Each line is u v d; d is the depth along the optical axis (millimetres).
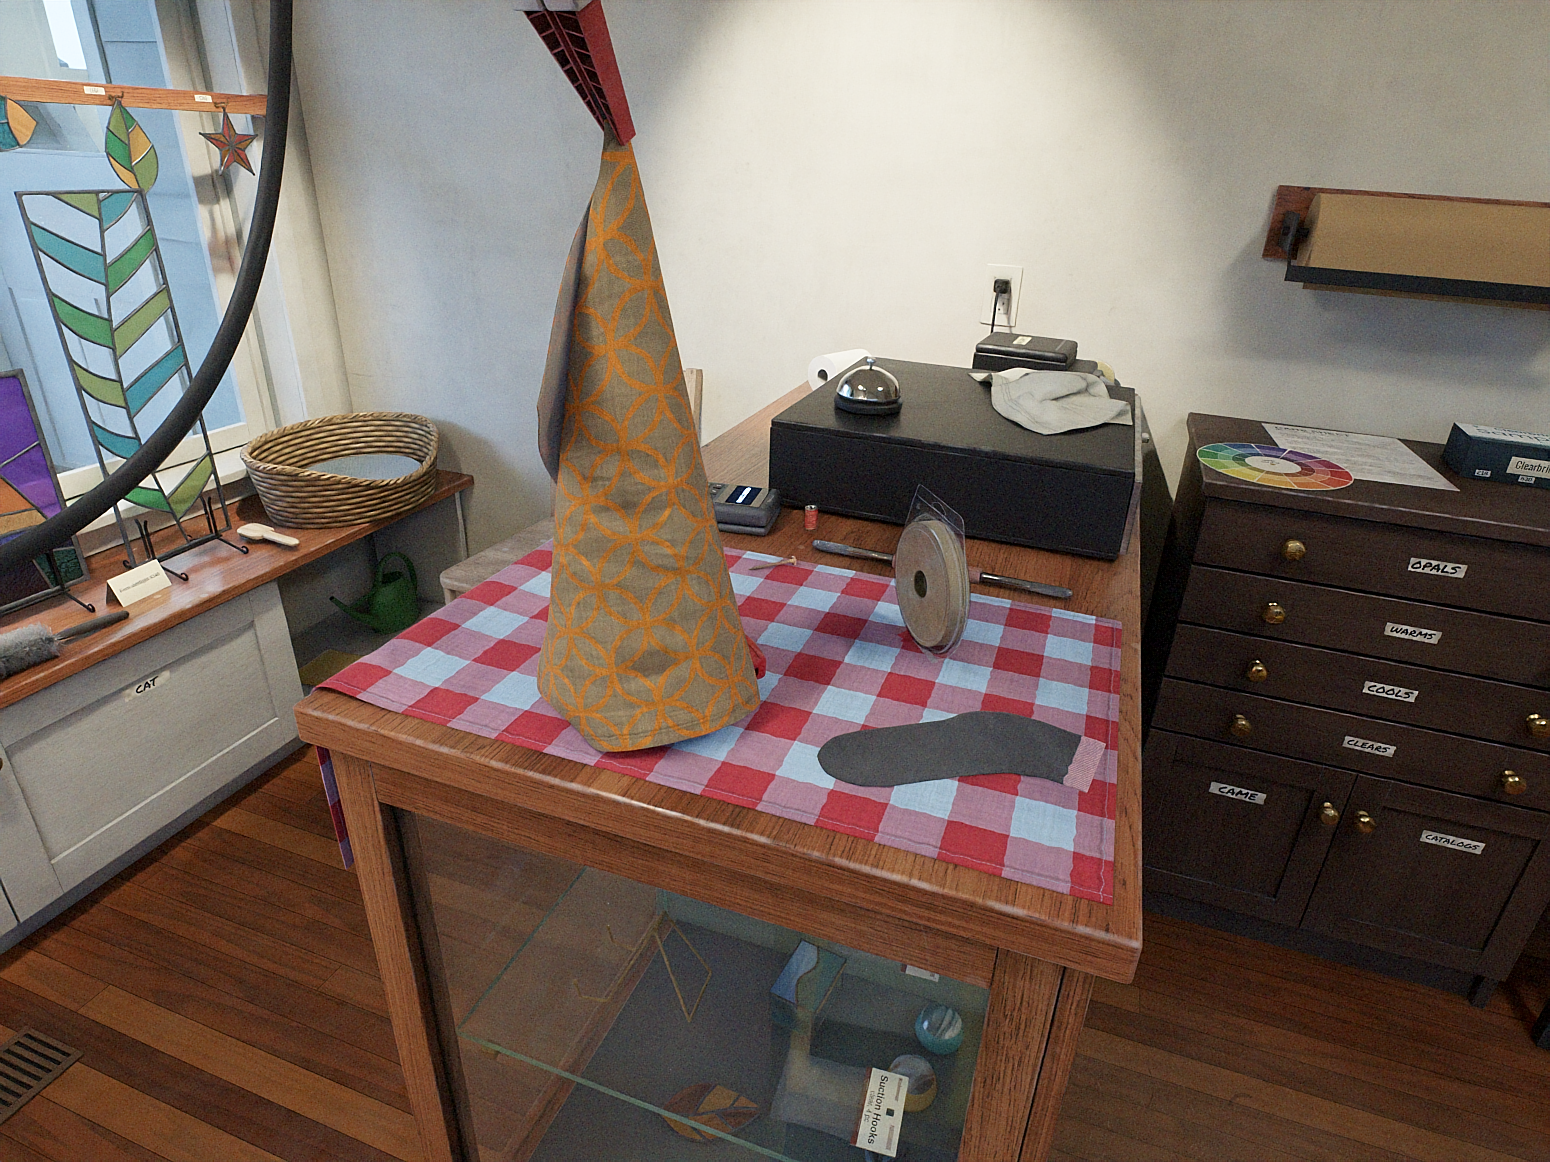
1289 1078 1407
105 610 1595
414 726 639
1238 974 1588
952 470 981
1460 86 1389
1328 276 1396
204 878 1668
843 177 1745
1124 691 731
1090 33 1520
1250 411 1672
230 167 2013
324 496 1927
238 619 1755
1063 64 1551
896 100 1660
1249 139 1506
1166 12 1474
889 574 914
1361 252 1385
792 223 1812
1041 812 586
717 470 1183
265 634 1822
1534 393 1515
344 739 649
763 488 1035
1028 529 979
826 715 675
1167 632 1500
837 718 673
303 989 1464
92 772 1537
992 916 517
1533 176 1403
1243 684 1436
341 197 2136
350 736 646
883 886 535
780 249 1841
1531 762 1337
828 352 1894
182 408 257
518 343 2135
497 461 2295
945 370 1312
